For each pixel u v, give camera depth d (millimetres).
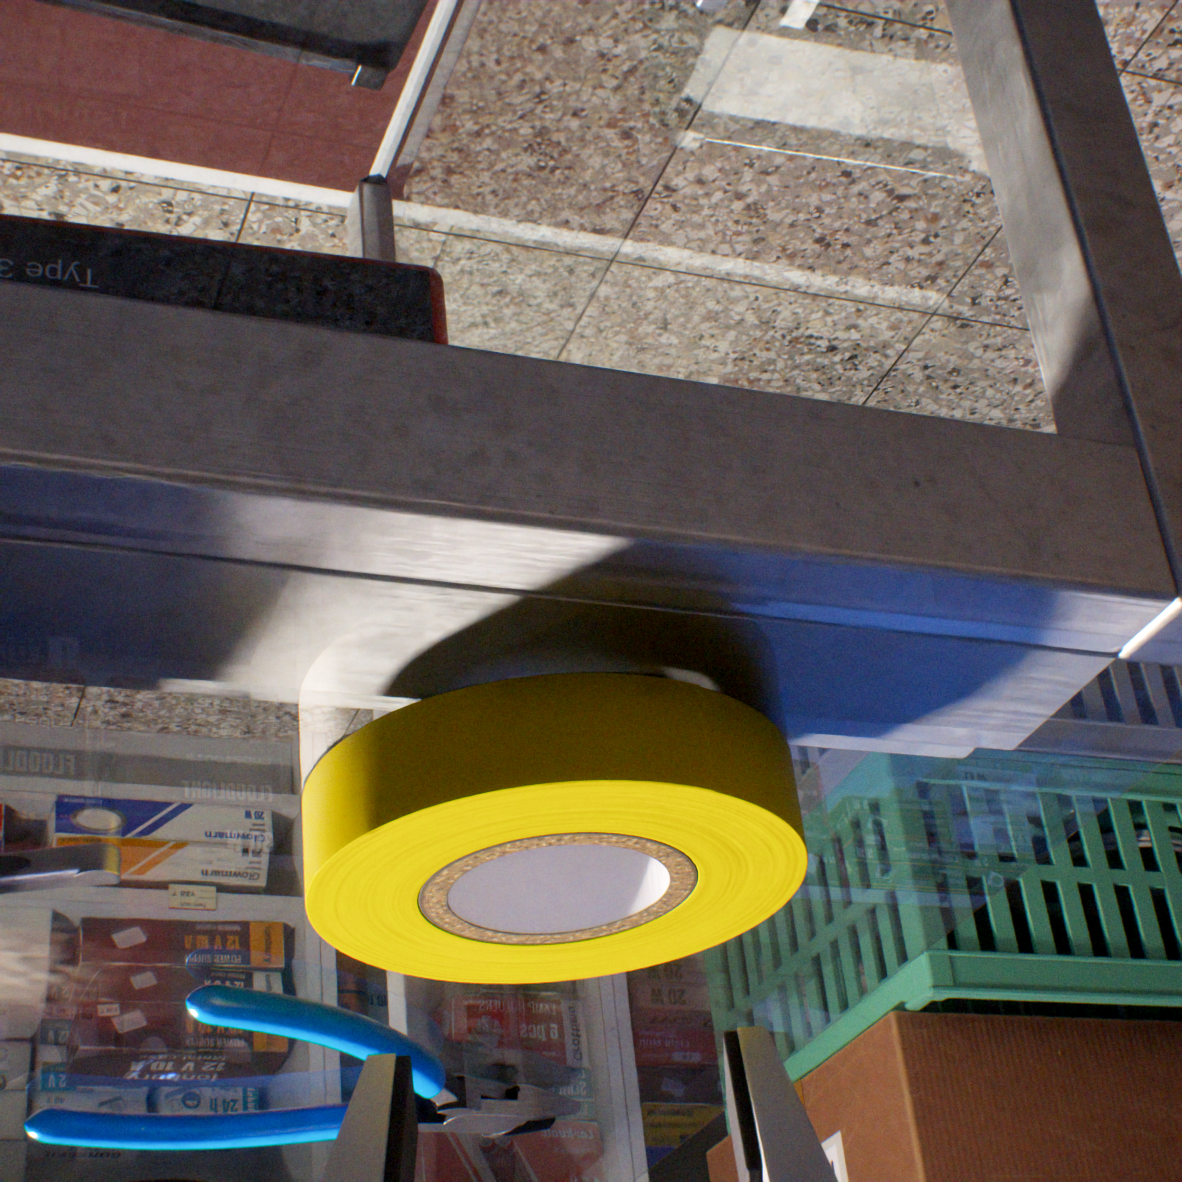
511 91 1549
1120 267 389
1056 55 416
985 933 2398
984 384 1927
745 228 1707
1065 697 376
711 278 1757
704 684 358
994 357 1892
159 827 2257
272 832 2300
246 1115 501
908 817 1926
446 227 1670
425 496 305
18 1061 2206
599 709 330
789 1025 2271
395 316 611
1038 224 403
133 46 864
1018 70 416
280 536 306
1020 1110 1856
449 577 321
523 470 314
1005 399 1950
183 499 296
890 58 1558
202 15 695
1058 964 1901
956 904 1899
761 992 2155
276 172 935
